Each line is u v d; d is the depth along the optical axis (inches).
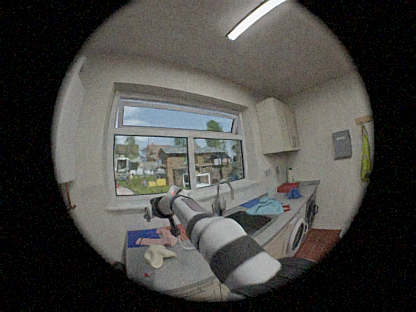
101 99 27.21
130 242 19.48
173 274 12.27
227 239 3.47
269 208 39.43
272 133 58.73
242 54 42.24
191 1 18.89
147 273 10.91
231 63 47.88
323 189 54.04
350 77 36.24
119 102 36.49
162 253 16.47
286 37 30.24
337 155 46.92
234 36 31.27
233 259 2.64
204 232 3.93
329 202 48.42
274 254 25.17
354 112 38.35
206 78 51.71
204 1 19.33
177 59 42.67
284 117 62.89
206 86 50.80
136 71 34.76
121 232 23.48
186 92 45.74
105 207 23.10
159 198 12.37
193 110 53.70
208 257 3.33
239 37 33.54
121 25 19.83
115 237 21.73
